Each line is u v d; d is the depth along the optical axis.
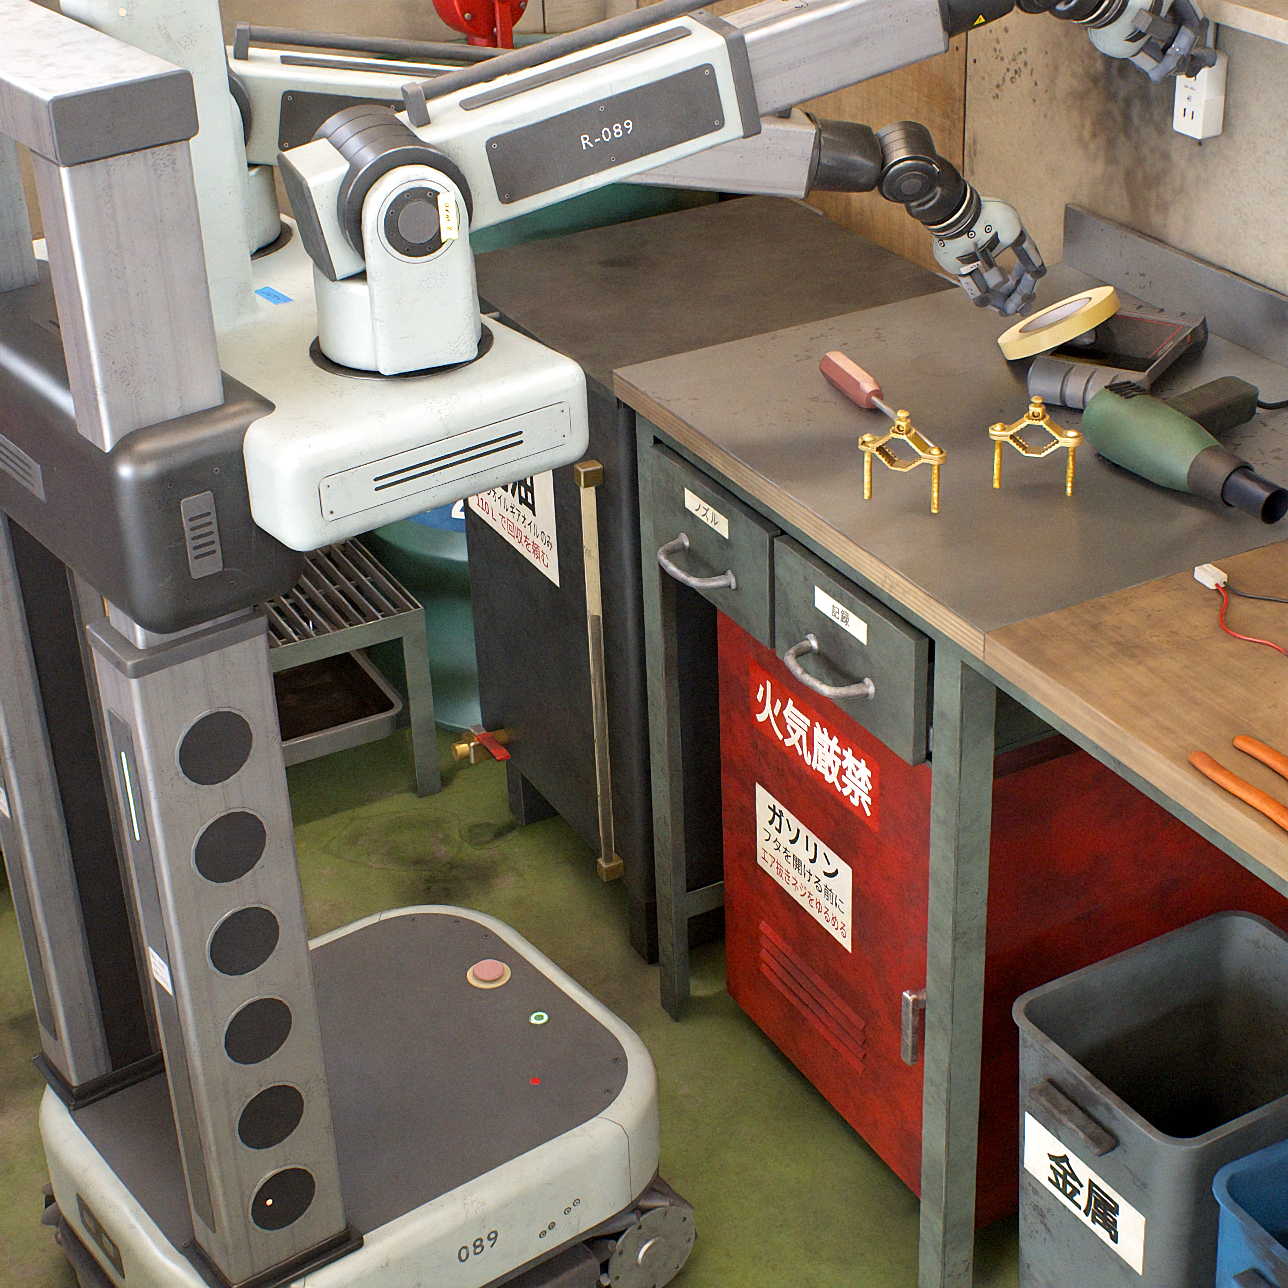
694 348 2.634
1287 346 2.392
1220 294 2.465
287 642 3.171
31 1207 2.614
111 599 1.810
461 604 3.362
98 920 2.296
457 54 2.084
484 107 1.802
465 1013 2.467
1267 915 2.489
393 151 1.741
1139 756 1.786
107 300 1.675
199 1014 1.962
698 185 2.158
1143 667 1.879
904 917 2.380
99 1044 2.355
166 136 1.645
